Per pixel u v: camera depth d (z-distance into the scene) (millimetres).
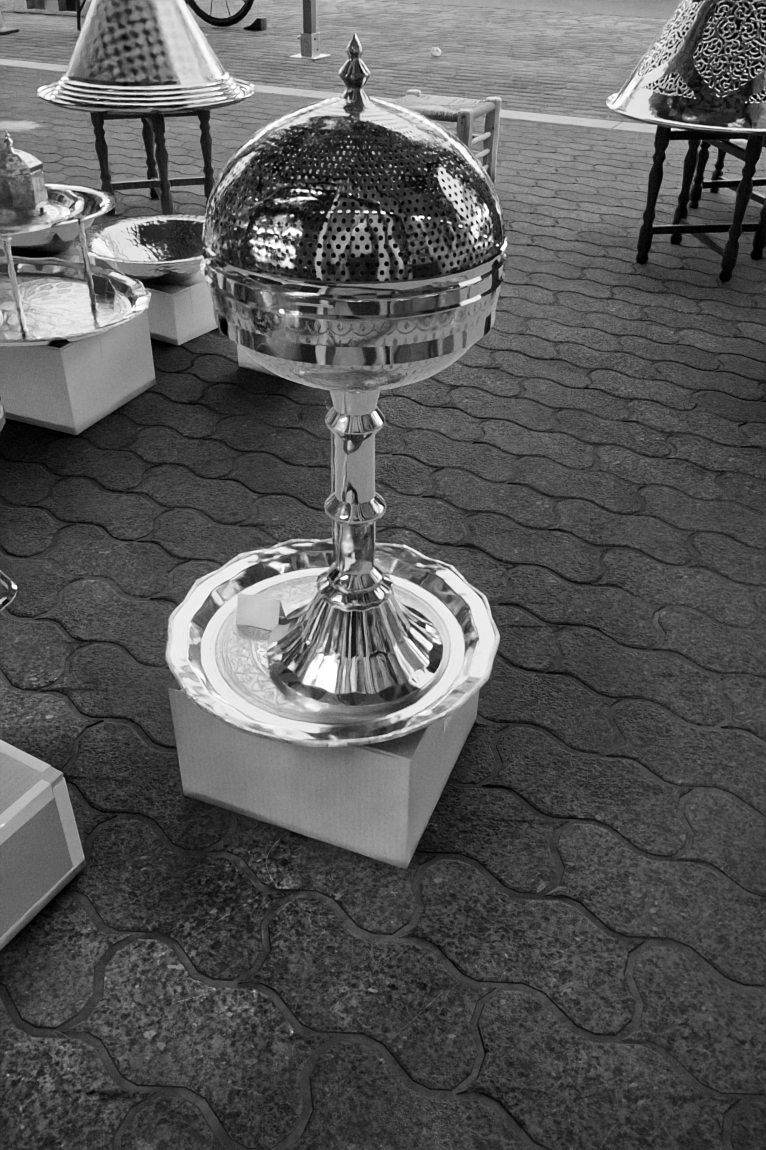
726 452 1794
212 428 1845
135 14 2668
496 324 2312
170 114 2950
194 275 2159
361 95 724
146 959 928
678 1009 894
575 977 919
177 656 1007
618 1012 890
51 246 2202
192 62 2744
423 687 989
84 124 4200
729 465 1752
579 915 975
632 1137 801
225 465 1727
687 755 1159
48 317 1825
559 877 1015
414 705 977
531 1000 899
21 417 1845
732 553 1517
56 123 4211
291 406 1930
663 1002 900
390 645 984
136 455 1759
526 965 929
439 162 702
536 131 4207
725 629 1359
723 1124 813
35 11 7878
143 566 1467
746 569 1481
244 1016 883
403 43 6642
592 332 2278
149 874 1009
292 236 684
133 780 1115
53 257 2248
